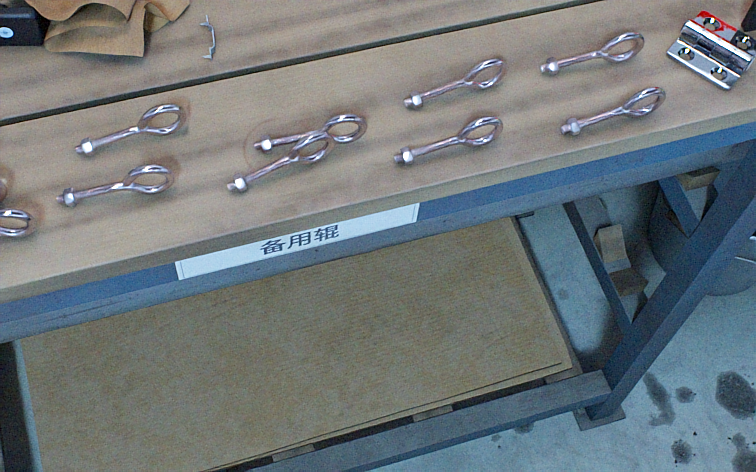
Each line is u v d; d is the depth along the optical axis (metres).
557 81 0.856
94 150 0.790
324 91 0.838
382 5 0.887
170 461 1.424
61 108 0.818
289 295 1.560
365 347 1.525
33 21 0.815
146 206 0.775
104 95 0.823
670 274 1.256
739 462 1.625
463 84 0.828
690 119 0.844
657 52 0.878
